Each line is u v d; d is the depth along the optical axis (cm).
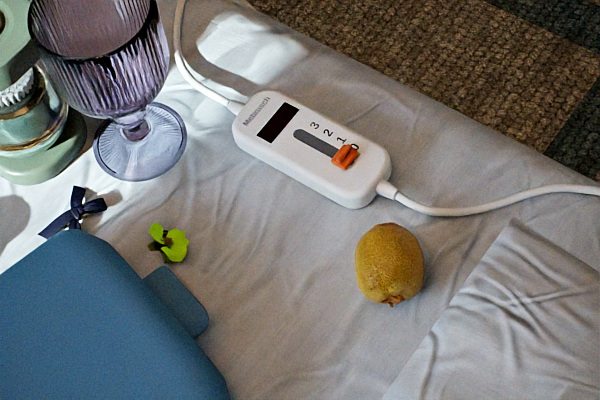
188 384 84.2
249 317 91.9
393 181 96.4
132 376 84.6
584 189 93.8
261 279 93.4
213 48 104.8
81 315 87.2
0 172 99.5
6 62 88.3
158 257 95.3
